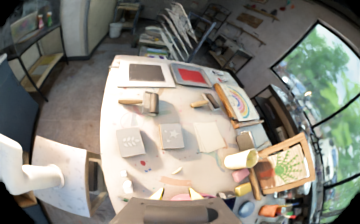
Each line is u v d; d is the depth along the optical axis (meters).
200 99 0.574
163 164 0.319
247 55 2.120
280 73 6.682
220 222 0.052
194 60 2.484
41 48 0.600
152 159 0.317
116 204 0.174
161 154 0.339
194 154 0.381
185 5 3.395
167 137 0.363
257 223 0.198
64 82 0.940
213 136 0.461
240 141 0.475
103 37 1.687
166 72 0.591
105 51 1.569
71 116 0.811
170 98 0.501
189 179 0.313
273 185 0.305
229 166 0.372
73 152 0.290
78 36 0.877
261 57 2.010
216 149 0.425
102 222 0.305
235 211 0.254
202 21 3.138
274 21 1.420
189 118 0.474
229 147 0.458
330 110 7.531
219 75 0.837
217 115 0.552
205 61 2.698
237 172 0.361
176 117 0.452
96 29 1.171
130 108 0.395
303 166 0.240
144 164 0.296
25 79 0.416
